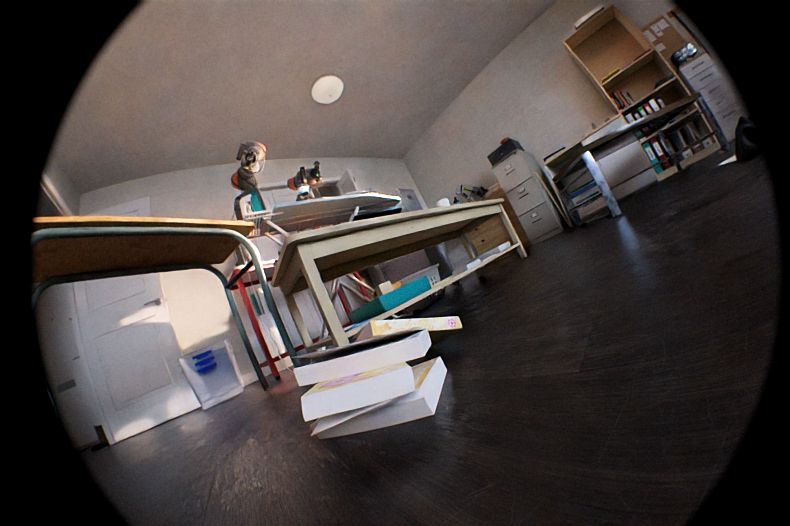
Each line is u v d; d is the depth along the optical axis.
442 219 1.177
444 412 0.267
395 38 1.920
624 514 0.065
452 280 1.057
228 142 2.162
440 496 0.144
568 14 1.774
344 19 1.527
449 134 3.525
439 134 3.650
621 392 0.147
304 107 2.298
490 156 2.655
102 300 1.227
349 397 0.249
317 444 0.310
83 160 1.065
